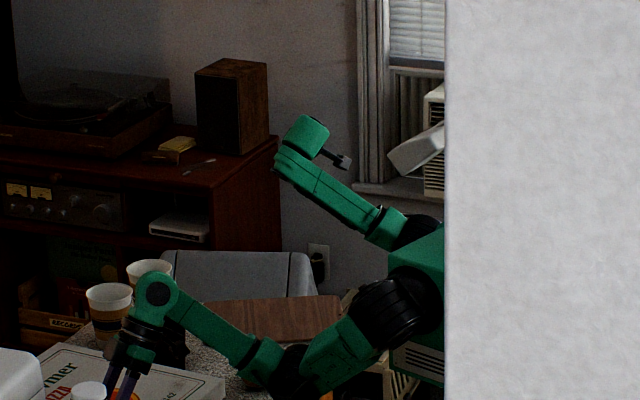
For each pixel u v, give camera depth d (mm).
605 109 660
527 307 706
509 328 713
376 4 4628
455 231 707
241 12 4822
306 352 2684
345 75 4755
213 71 4622
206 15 4874
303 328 3220
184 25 4916
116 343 2630
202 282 3740
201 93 4623
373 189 4796
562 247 689
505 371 721
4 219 4829
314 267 4975
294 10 4749
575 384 709
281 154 2997
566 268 692
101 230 4726
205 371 3075
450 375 733
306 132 2993
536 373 715
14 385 2438
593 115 663
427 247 2651
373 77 4706
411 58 4668
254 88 4647
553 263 693
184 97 5005
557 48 659
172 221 4676
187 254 3770
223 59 4733
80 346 3190
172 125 4925
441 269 2567
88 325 3278
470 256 708
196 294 3732
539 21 658
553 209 685
